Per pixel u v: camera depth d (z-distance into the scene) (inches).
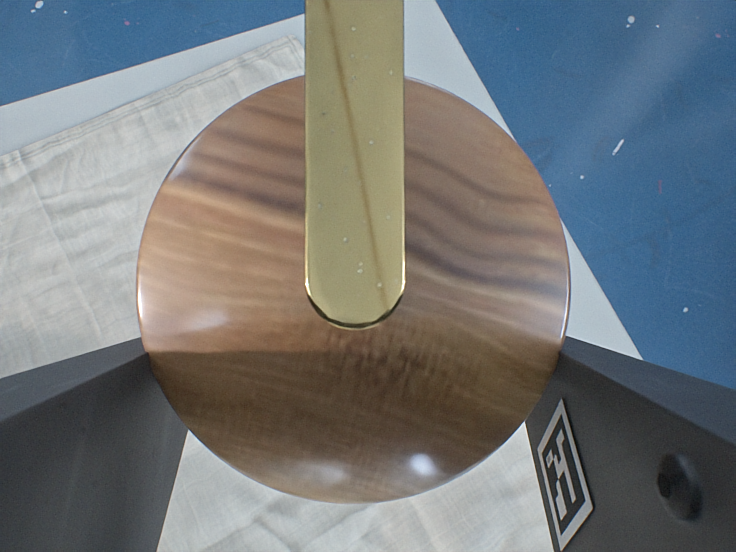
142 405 3.06
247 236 2.97
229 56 12.89
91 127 12.12
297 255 2.92
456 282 2.96
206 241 3.02
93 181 11.73
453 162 3.07
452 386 3.00
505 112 52.70
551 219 3.20
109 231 11.39
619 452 2.44
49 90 51.38
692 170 51.52
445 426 3.04
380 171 2.37
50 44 52.94
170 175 3.17
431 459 3.09
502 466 10.27
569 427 3.00
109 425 2.67
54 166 11.79
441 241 2.96
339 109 2.38
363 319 2.35
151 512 3.20
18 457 1.98
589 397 2.76
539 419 3.56
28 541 2.05
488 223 3.04
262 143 3.07
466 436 3.09
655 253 48.76
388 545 9.78
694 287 47.91
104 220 11.46
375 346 2.91
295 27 13.23
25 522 2.03
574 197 50.17
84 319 10.80
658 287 47.78
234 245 2.97
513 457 10.32
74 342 10.65
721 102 54.01
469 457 3.14
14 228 11.31
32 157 11.83
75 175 11.75
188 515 9.79
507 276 3.05
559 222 3.23
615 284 47.70
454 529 9.90
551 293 3.15
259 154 3.05
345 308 2.35
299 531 9.76
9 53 52.43
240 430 3.05
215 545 9.66
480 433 3.11
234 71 12.73
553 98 53.41
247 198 3.00
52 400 2.19
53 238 11.28
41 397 2.19
